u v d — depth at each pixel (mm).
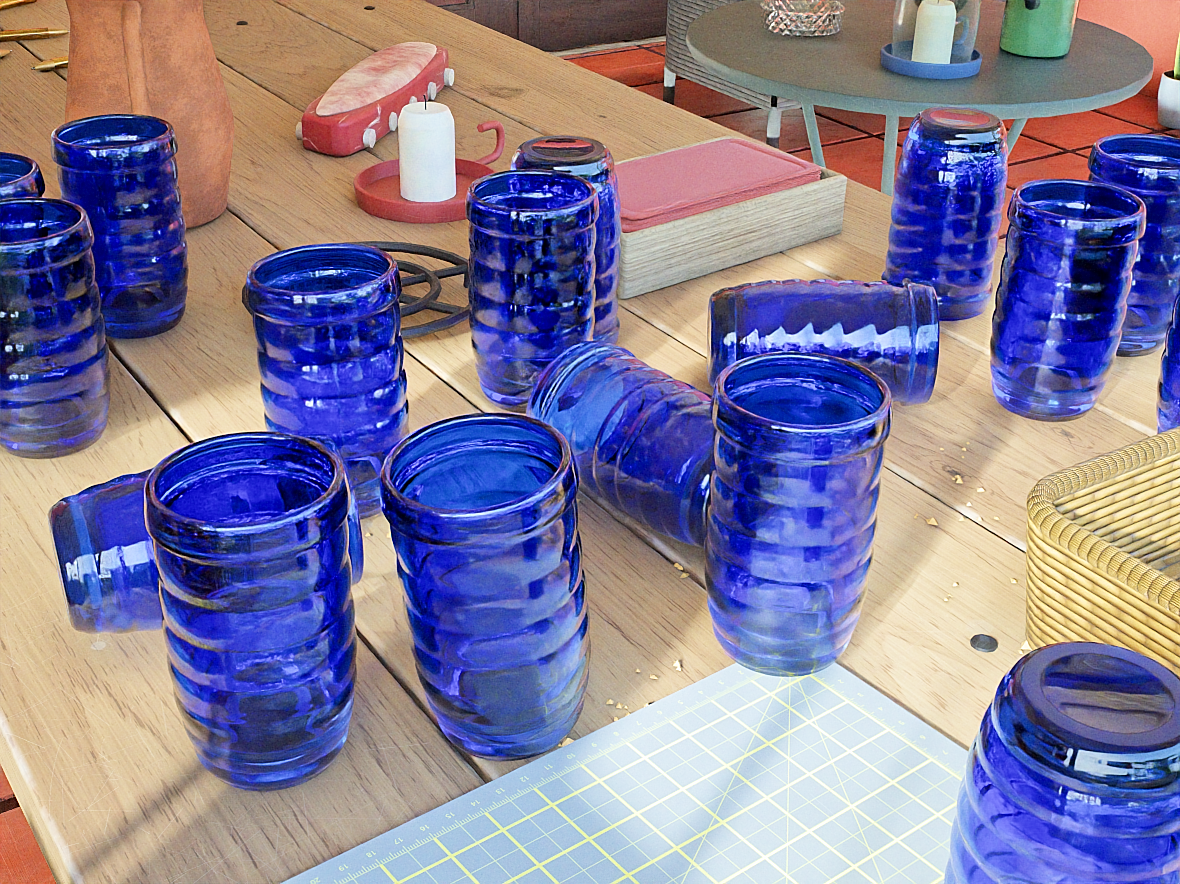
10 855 1664
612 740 677
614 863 610
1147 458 756
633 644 747
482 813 634
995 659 742
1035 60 1966
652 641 750
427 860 610
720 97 4371
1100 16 4546
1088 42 2057
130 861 611
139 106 1120
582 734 686
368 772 661
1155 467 766
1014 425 961
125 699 702
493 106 1566
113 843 620
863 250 1223
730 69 1907
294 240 1220
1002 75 1896
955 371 1029
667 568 808
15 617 757
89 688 708
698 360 1036
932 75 1875
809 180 1228
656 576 801
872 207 1314
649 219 1135
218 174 1229
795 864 612
